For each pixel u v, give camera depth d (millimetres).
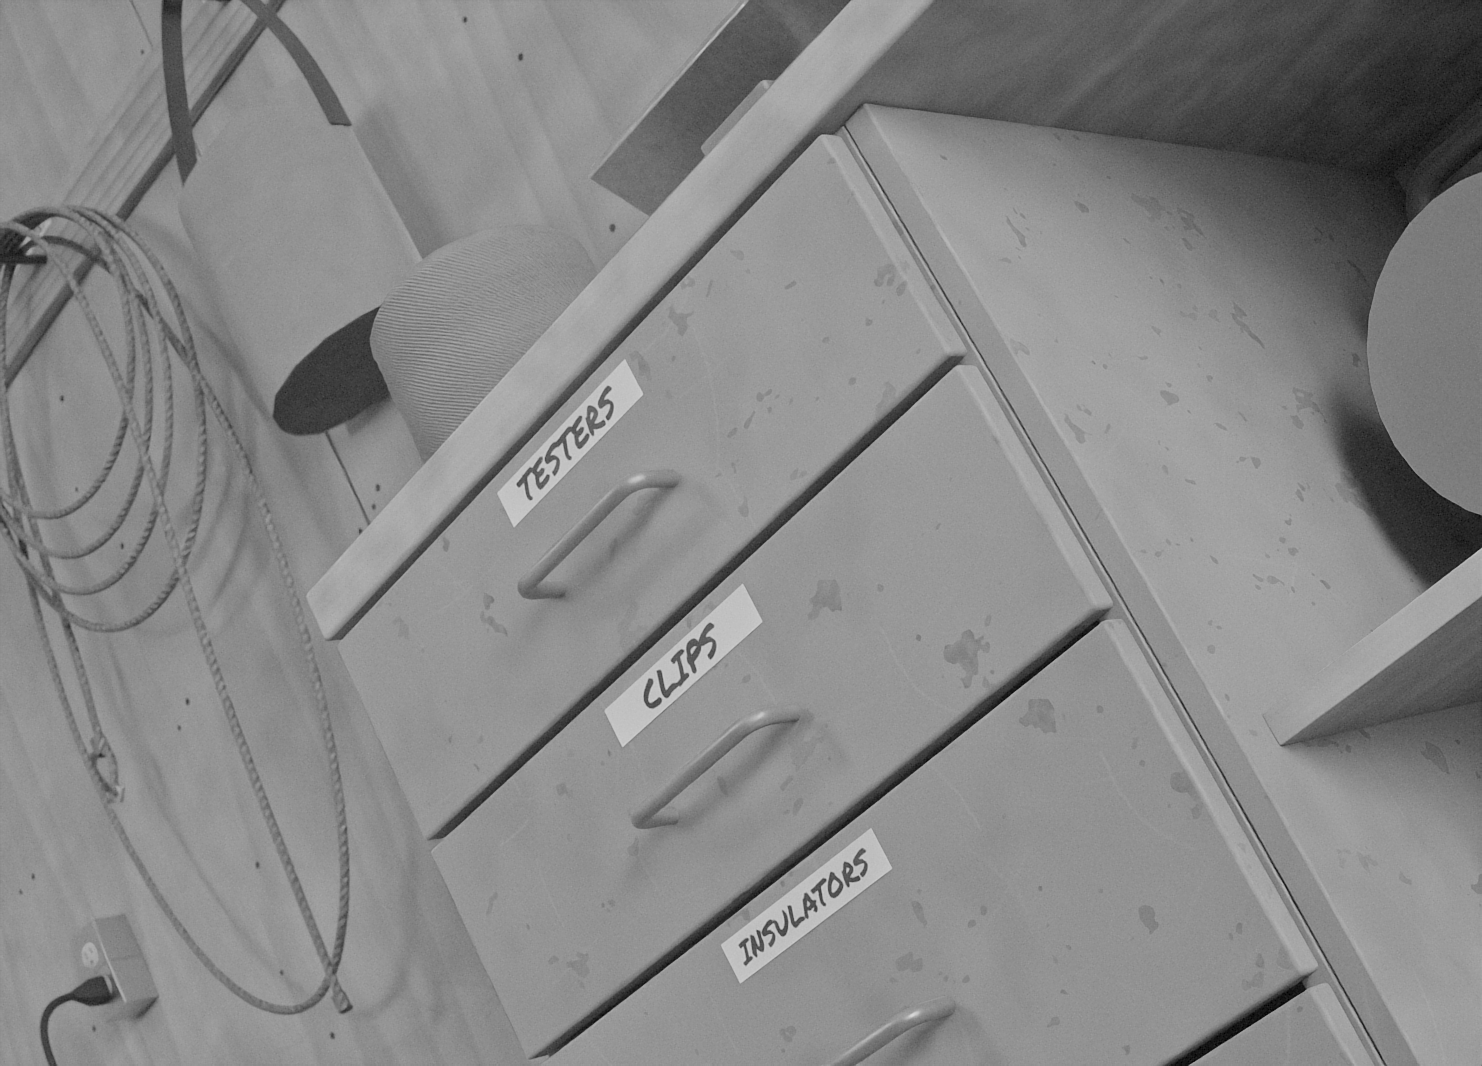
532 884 1499
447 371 1652
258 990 2715
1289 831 1175
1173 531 1267
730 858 1391
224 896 2748
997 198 1358
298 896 2447
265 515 2540
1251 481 1350
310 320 2367
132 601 2840
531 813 1497
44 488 2955
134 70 2800
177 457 2769
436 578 1545
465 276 1663
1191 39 1437
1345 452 1443
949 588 1281
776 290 1351
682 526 1404
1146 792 1206
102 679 2889
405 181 2492
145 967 2855
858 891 1329
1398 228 1699
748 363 1366
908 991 1310
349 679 2583
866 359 1311
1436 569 1430
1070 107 1444
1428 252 1353
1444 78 1651
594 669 1456
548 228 1703
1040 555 1243
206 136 2712
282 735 2663
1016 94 1401
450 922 2494
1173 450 1315
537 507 1482
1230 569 1280
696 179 1385
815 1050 1354
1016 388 1271
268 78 2635
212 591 2735
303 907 2443
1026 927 1257
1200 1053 1357
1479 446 1335
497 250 1671
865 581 1318
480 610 1519
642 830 1435
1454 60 1632
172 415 2630
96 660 2895
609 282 1433
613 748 1448
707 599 1394
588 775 1463
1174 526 1270
